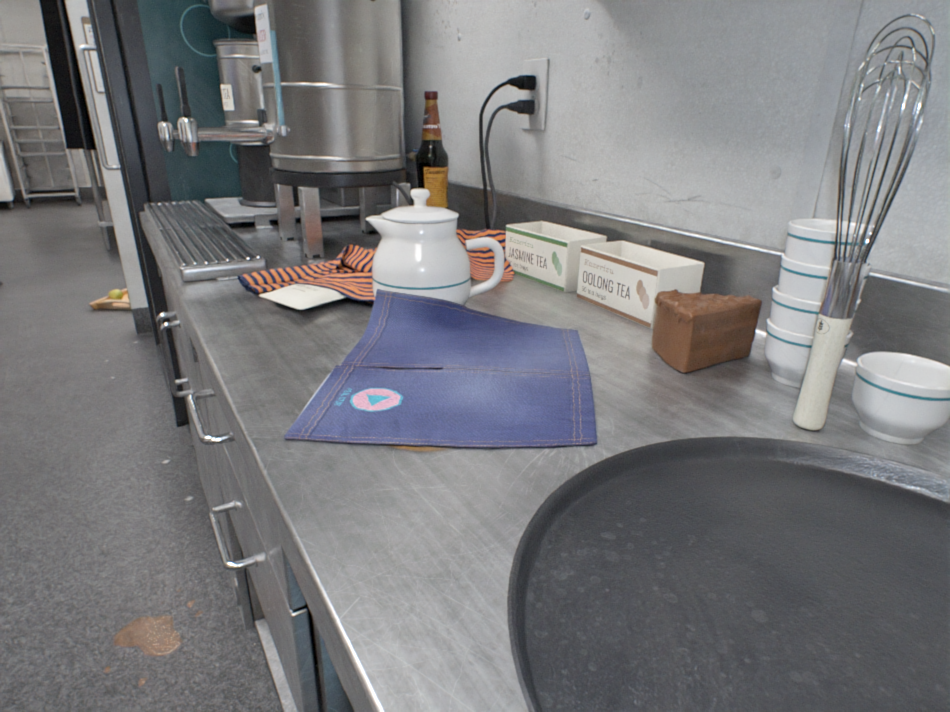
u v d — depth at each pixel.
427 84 1.383
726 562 0.346
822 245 0.522
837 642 0.294
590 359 0.640
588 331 0.722
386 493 0.410
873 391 0.477
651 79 0.836
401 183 1.095
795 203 0.689
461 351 0.648
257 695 1.262
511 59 1.097
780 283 0.569
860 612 0.313
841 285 0.455
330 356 0.635
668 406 0.540
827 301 0.466
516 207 1.111
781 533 0.371
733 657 0.285
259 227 1.295
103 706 1.232
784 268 0.558
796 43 0.659
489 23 1.135
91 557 1.636
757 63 0.701
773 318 0.579
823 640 0.295
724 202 0.772
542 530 0.358
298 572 0.372
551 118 1.032
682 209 0.831
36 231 5.761
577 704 0.261
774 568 0.342
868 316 0.614
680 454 0.442
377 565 0.346
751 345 0.648
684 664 0.281
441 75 1.322
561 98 1.001
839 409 0.541
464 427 0.491
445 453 0.460
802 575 0.337
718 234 0.789
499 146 1.181
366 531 0.373
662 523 0.378
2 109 6.551
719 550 0.355
